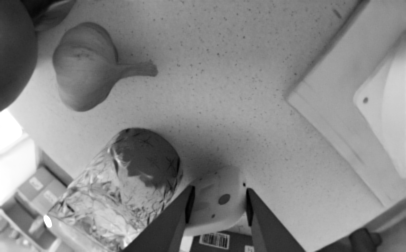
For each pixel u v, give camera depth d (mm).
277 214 179
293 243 69
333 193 153
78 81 88
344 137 114
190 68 123
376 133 102
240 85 123
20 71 77
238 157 151
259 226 84
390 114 84
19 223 1327
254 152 146
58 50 76
